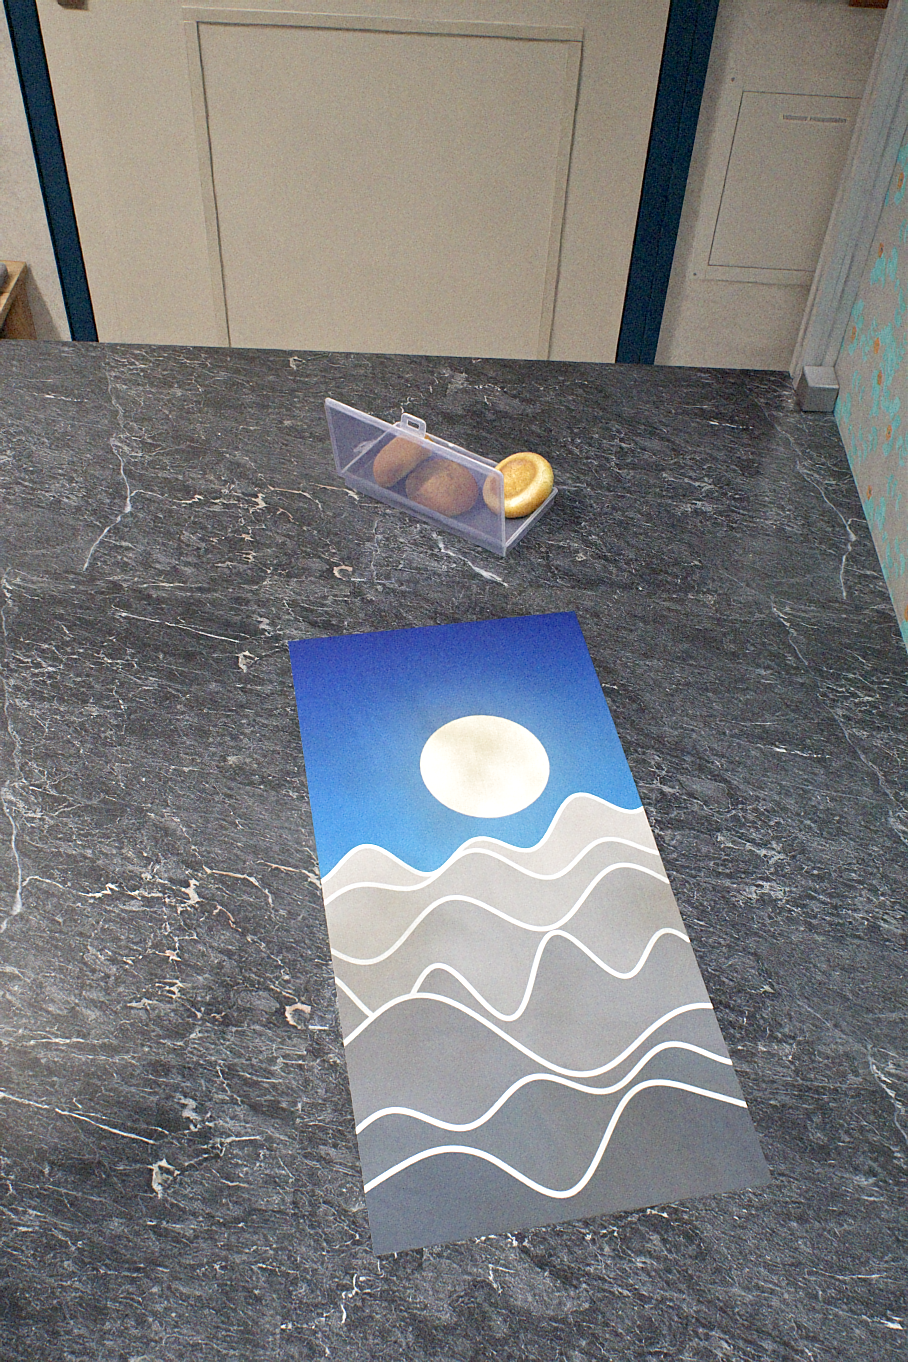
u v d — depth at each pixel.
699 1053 0.941
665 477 1.392
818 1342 0.813
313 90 2.111
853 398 1.415
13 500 1.323
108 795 1.078
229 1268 0.829
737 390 1.506
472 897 1.023
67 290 2.400
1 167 2.237
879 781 1.122
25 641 1.192
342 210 2.268
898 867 1.062
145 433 1.406
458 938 0.998
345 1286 0.825
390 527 1.319
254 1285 0.823
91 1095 0.903
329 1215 0.855
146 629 1.208
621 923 1.013
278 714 1.145
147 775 1.094
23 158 2.224
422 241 2.308
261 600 1.240
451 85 2.099
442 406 1.461
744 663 1.211
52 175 2.231
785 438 1.448
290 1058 0.928
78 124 2.165
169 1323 0.805
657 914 1.019
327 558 1.284
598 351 2.468
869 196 1.338
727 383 1.515
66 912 1.001
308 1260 0.835
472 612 1.241
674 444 1.432
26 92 2.124
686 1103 0.915
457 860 1.046
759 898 1.036
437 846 1.054
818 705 1.179
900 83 1.251
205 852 1.044
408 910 1.013
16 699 1.144
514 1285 0.830
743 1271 0.841
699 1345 0.810
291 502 1.339
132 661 1.181
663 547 1.316
